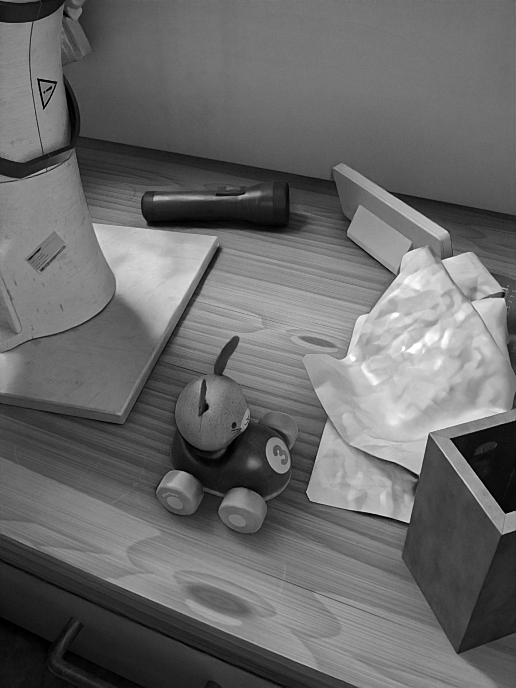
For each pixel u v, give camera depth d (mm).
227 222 785
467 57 720
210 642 418
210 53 841
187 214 765
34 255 567
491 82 725
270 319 640
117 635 507
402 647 392
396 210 664
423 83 756
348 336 619
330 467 490
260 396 560
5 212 542
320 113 828
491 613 367
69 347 591
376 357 562
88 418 542
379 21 736
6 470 501
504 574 342
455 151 786
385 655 389
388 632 400
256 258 724
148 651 500
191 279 670
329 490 478
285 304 659
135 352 584
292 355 599
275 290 677
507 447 387
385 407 539
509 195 789
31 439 525
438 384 525
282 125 858
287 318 641
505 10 679
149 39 864
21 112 501
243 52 822
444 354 532
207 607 414
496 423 371
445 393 523
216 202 757
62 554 444
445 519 368
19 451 515
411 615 408
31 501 478
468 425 370
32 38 468
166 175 884
